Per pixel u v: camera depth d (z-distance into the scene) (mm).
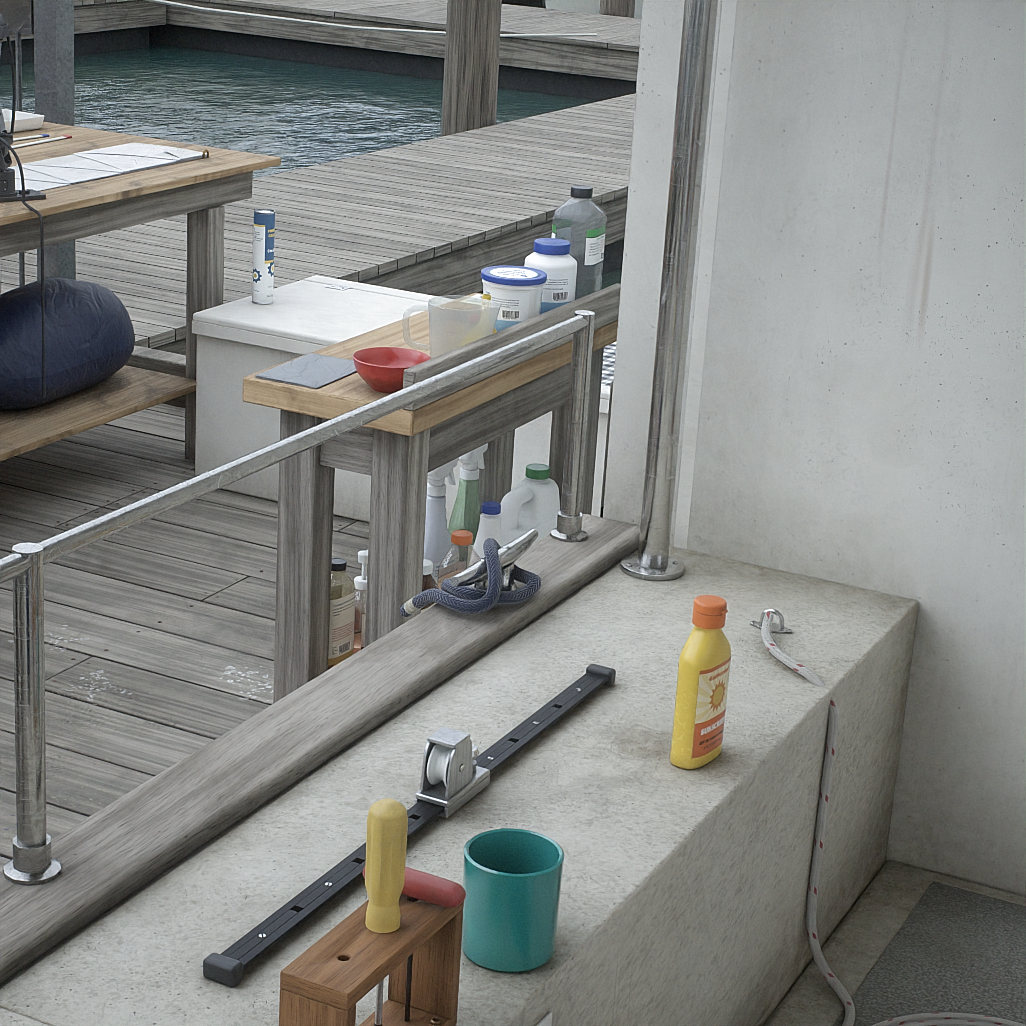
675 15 2536
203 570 4797
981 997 2386
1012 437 2484
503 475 3866
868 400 2553
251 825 1926
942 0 2388
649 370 2675
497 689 2253
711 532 2695
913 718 2636
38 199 4757
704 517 2694
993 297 2451
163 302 7216
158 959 1699
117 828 1863
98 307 5268
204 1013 1628
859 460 2578
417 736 2128
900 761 2659
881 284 2507
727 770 2097
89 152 5330
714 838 2028
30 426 5019
